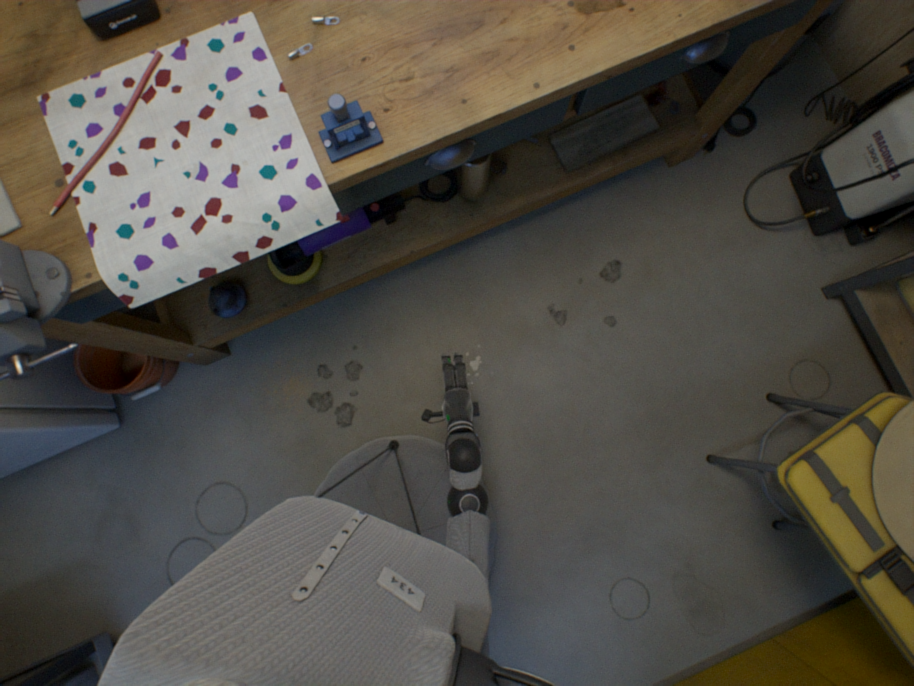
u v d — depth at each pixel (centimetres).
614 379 171.3
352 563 70.6
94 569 164.9
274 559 68.7
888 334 160.5
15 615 163.4
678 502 166.3
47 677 128.1
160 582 164.3
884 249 176.1
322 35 89.1
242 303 146.3
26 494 167.9
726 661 153.3
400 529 90.8
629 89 106.9
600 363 172.0
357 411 170.5
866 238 168.9
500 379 171.5
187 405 171.1
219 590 60.5
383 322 174.1
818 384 170.7
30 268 82.3
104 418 159.8
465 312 174.4
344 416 170.4
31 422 132.5
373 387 171.5
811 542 164.5
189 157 86.4
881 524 99.9
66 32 89.5
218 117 87.2
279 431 169.9
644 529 165.4
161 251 84.3
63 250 84.7
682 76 157.9
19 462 155.3
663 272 175.6
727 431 169.0
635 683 159.7
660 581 163.4
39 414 136.2
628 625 161.8
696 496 166.5
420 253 157.4
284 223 86.9
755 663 147.3
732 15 89.1
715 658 160.5
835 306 173.8
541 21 89.2
